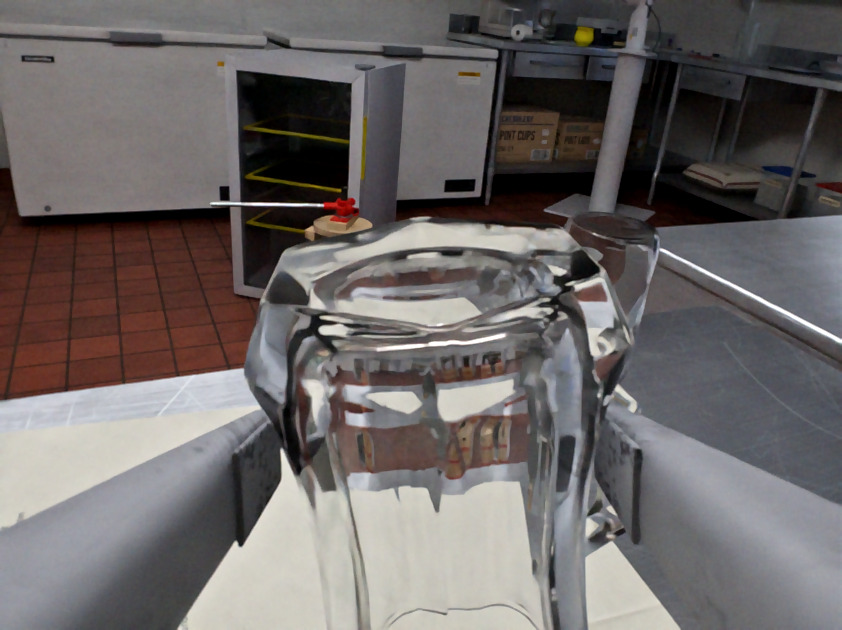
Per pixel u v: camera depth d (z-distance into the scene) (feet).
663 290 1.904
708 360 1.287
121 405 0.991
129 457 0.886
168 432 0.942
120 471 0.859
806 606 0.176
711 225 2.149
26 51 8.658
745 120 14.135
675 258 1.839
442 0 13.017
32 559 0.196
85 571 0.196
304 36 10.360
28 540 0.210
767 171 12.998
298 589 0.716
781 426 1.095
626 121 12.134
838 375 1.276
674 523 0.268
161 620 0.232
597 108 15.574
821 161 12.691
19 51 8.627
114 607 0.200
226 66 7.049
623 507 0.332
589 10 14.396
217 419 0.979
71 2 10.600
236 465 0.317
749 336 1.403
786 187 11.533
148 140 9.733
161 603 0.233
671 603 0.742
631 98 11.959
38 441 0.898
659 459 0.297
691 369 1.248
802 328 1.506
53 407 0.972
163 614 0.234
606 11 14.573
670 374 1.223
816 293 1.671
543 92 14.811
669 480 0.279
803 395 1.194
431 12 13.032
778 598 0.187
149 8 11.079
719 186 12.417
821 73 10.437
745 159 14.247
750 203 12.154
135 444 0.911
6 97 8.786
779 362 1.305
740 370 1.261
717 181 12.521
